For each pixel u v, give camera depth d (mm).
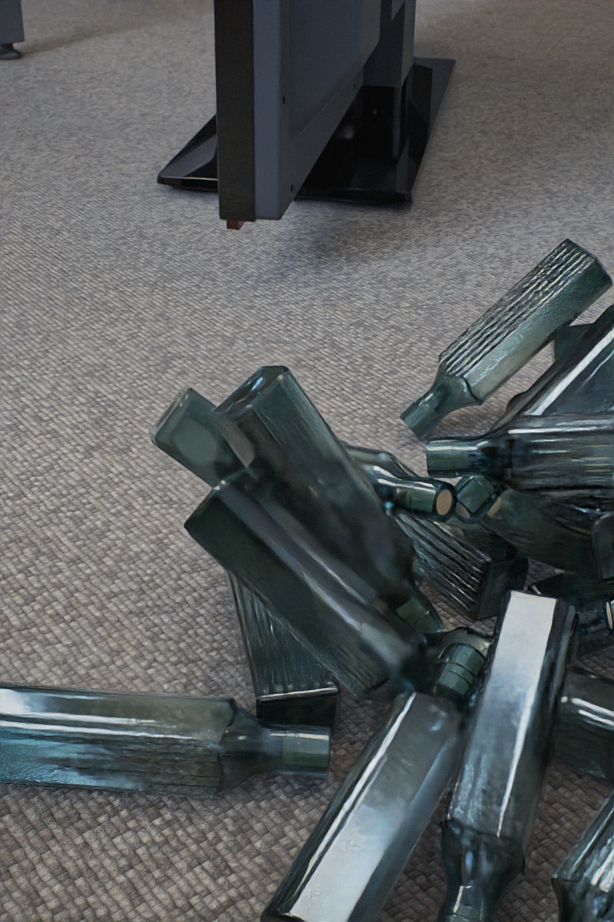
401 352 866
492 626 596
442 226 1098
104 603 608
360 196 1125
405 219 1113
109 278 980
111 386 814
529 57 1713
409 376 833
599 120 1423
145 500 691
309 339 883
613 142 1343
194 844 475
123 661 569
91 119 1397
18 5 1626
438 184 1204
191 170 1169
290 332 894
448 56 1712
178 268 1001
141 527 667
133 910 448
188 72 1606
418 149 1238
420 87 1467
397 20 1258
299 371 838
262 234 1073
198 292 957
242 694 551
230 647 579
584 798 498
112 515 677
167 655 574
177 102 1470
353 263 1016
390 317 920
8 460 728
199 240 1058
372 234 1077
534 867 467
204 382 821
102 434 757
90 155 1274
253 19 844
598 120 1423
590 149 1318
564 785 505
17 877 460
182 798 496
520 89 1549
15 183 1189
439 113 1376
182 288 964
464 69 1643
